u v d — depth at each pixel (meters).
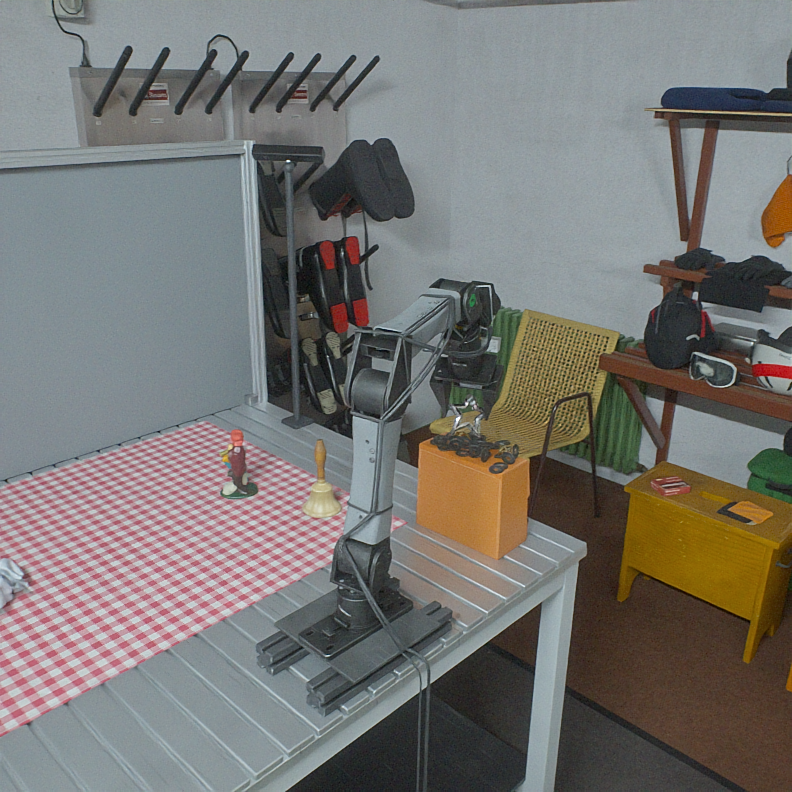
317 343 3.143
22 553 1.549
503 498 1.511
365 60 3.320
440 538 1.621
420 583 1.477
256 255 2.126
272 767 1.092
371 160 3.002
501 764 1.874
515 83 3.526
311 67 2.821
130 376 1.983
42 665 1.261
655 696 2.416
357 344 1.188
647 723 2.315
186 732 1.138
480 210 3.830
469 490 1.548
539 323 3.383
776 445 3.141
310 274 2.864
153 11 2.632
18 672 1.246
